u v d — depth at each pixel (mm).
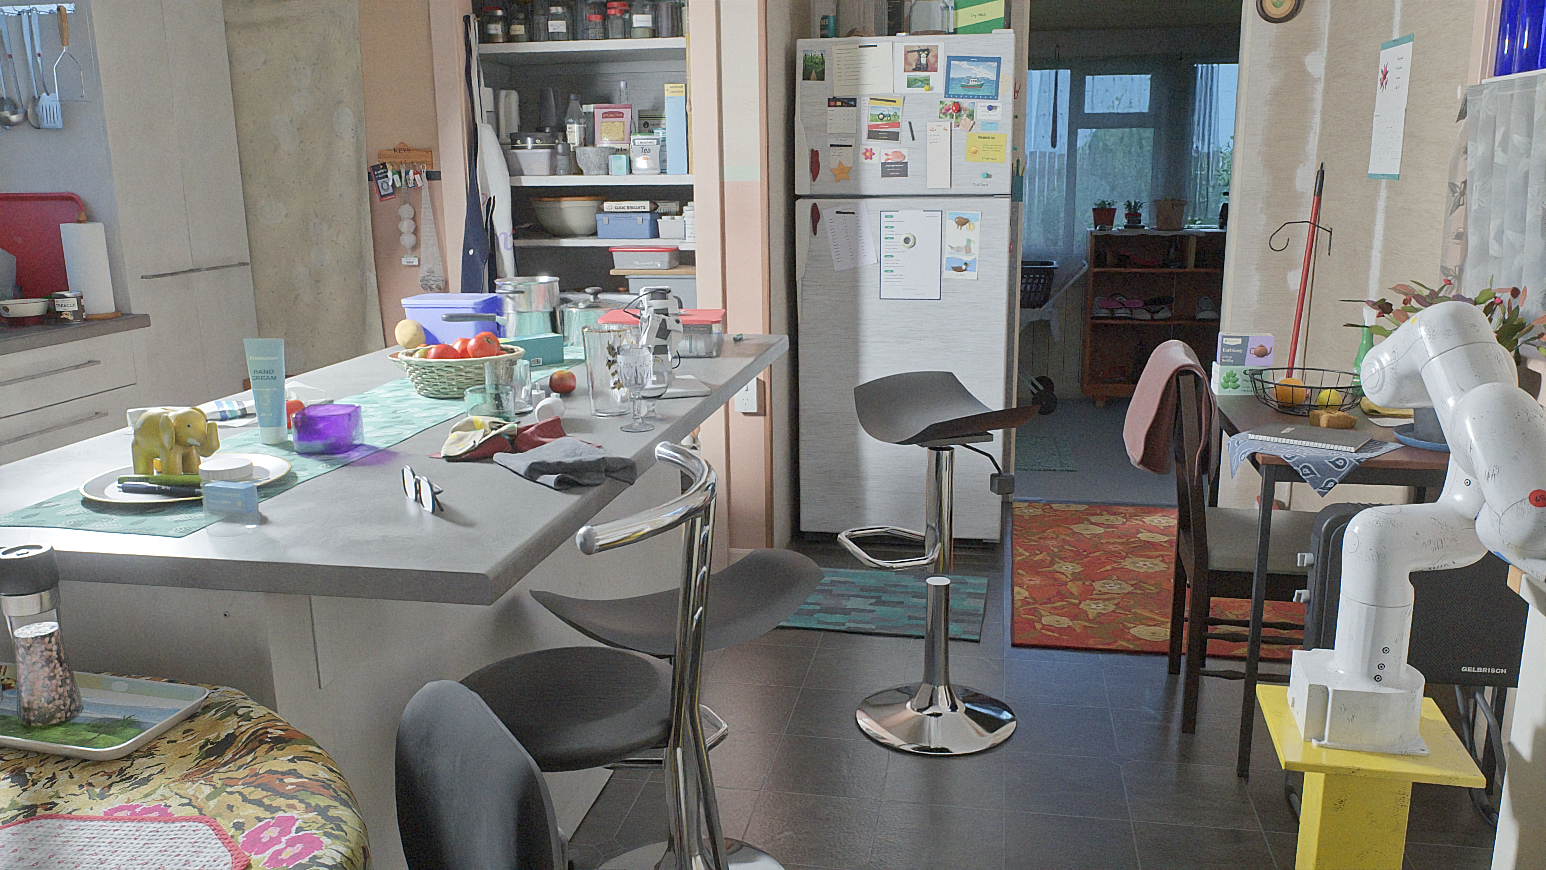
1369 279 3638
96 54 3327
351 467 1760
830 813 2520
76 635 1443
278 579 1344
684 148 3867
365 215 3926
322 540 1416
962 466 4115
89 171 3412
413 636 1742
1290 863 2319
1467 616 2294
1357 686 1409
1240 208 4411
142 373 3492
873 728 2868
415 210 3908
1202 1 5789
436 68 3767
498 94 4116
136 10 3470
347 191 3938
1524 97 2511
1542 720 1413
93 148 3393
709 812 1776
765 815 2515
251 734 1225
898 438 2639
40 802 1127
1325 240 4150
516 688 1639
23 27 3330
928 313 4016
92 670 1451
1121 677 3166
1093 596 3735
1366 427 2719
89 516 1521
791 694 3088
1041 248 6764
